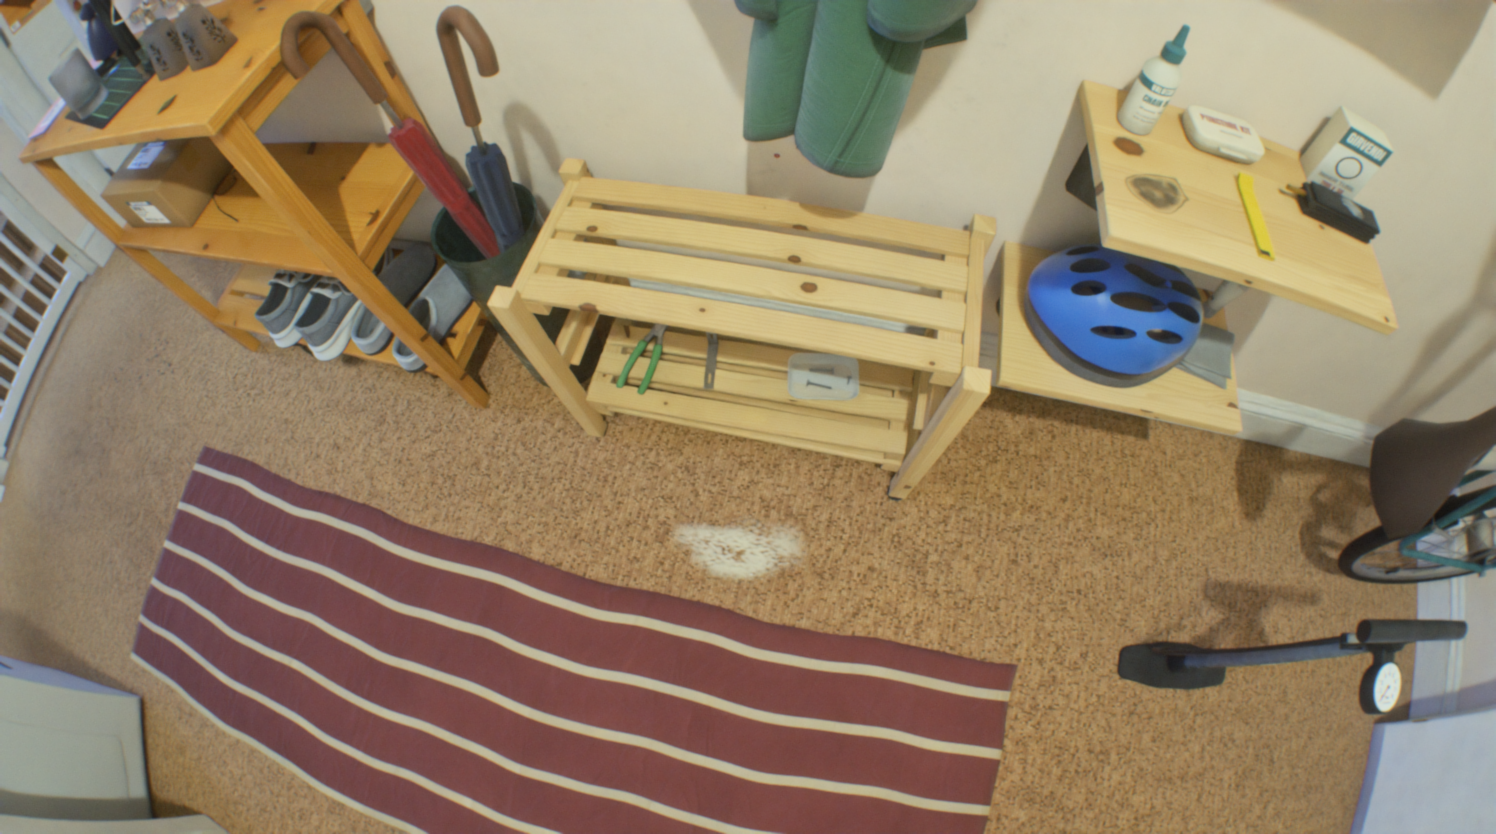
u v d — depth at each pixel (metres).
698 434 1.212
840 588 1.072
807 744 0.950
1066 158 0.689
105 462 1.224
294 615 1.056
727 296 1.179
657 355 1.082
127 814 0.708
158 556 1.110
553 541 1.127
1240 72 0.489
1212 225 0.482
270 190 0.604
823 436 1.016
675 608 1.062
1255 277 0.459
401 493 1.175
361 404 1.269
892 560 1.089
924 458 0.900
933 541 1.101
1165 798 0.846
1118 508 1.105
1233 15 0.435
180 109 0.498
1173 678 0.937
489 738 0.961
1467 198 0.434
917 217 0.869
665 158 0.875
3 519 1.137
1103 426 1.183
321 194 0.861
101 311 1.473
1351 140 0.438
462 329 1.142
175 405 1.292
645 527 1.134
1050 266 0.720
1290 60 0.445
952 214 0.843
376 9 0.672
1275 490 1.092
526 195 0.916
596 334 1.249
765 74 0.548
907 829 0.872
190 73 0.537
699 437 1.209
